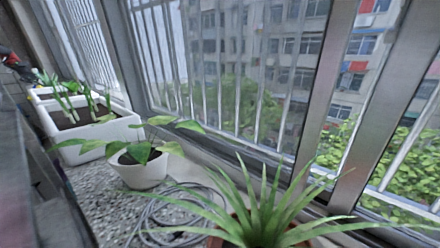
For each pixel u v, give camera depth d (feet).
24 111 8.100
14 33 6.852
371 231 1.181
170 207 1.553
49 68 6.934
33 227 0.496
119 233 1.338
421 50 0.746
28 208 0.552
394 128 0.906
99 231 1.354
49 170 1.731
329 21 0.812
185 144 2.208
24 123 1.499
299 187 1.279
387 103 0.883
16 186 0.639
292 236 0.850
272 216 0.902
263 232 0.927
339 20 0.786
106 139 2.212
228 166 1.770
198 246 1.247
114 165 1.510
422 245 1.014
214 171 2.000
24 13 6.064
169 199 0.795
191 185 1.772
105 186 1.793
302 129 1.094
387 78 0.849
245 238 0.914
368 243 1.161
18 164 0.760
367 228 1.191
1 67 7.218
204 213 0.812
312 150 1.104
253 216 0.923
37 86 4.860
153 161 1.560
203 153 1.999
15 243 0.452
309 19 0.873
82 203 1.599
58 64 6.986
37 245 0.455
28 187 0.642
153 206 1.564
